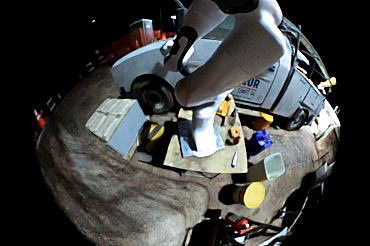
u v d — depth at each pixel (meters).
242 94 1.116
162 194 0.700
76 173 0.280
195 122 0.426
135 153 1.292
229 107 0.765
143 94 1.493
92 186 0.333
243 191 0.635
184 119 0.685
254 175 0.783
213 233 0.424
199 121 0.401
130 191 0.587
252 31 0.059
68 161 0.282
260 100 1.086
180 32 0.177
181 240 0.290
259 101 1.106
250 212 0.576
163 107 1.655
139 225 0.227
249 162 1.115
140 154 1.089
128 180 0.752
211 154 0.500
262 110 1.319
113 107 1.182
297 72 0.428
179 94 0.264
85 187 0.245
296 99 0.715
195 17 0.127
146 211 0.402
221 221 0.593
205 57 0.861
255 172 0.779
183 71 0.506
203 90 0.233
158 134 1.184
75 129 1.282
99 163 0.791
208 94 0.240
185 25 0.157
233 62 0.126
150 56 0.926
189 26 0.156
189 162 0.476
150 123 1.315
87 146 1.110
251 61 0.100
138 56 0.923
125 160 1.195
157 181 0.921
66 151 0.382
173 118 1.772
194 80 0.232
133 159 1.221
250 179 0.845
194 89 0.241
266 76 0.780
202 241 0.385
